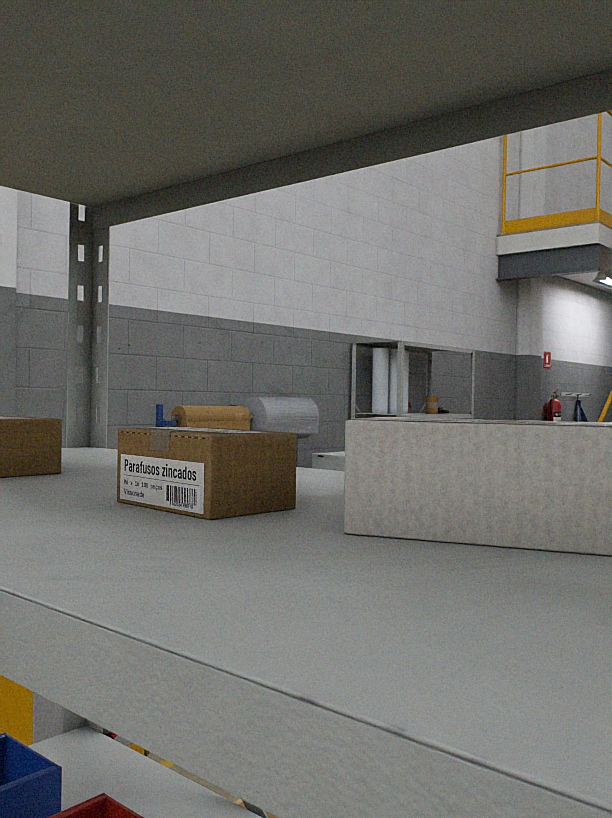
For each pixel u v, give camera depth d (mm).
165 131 667
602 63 518
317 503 469
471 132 598
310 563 298
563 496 327
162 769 840
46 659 235
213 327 4765
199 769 188
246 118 632
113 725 212
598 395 9863
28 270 3814
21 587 253
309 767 164
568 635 211
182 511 413
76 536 346
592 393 9700
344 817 158
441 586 265
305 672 179
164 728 197
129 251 4274
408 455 351
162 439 425
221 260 4805
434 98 583
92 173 797
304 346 5429
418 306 6555
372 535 358
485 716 156
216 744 184
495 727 151
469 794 139
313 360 5508
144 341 4365
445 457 345
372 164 661
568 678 178
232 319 4888
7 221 3568
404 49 503
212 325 4758
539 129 7984
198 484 403
